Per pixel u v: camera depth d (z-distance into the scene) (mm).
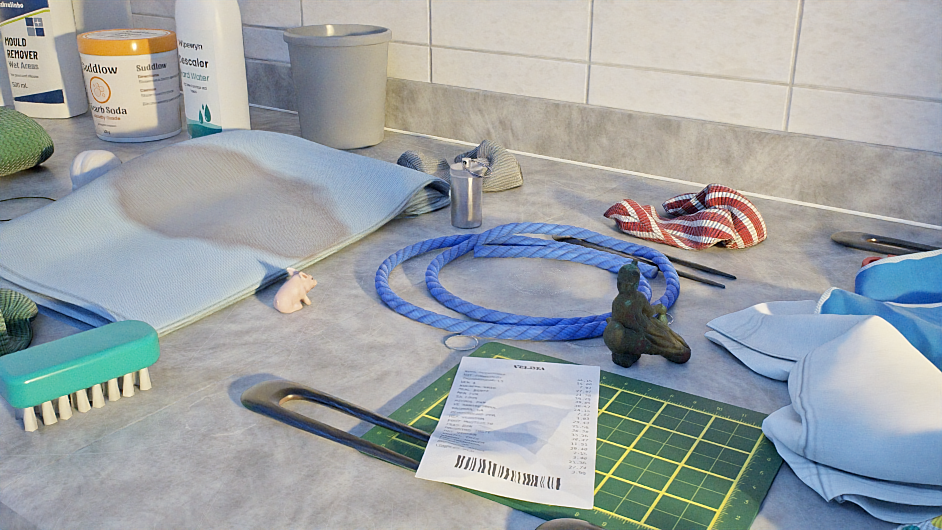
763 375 508
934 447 388
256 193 742
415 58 1026
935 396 399
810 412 409
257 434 449
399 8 1018
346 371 510
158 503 397
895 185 751
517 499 394
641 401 473
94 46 961
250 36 1175
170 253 632
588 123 904
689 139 846
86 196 688
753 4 788
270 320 573
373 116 977
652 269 635
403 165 867
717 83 828
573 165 921
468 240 680
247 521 386
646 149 875
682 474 412
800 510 394
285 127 1076
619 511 387
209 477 415
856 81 757
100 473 418
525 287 624
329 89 945
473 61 980
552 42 916
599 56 890
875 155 753
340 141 970
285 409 456
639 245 668
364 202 735
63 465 424
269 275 619
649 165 878
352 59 935
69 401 479
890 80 742
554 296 610
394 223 750
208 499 400
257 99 1183
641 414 461
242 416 465
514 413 461
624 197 819
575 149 922
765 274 648
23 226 648
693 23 824
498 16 944
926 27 715
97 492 404
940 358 466
